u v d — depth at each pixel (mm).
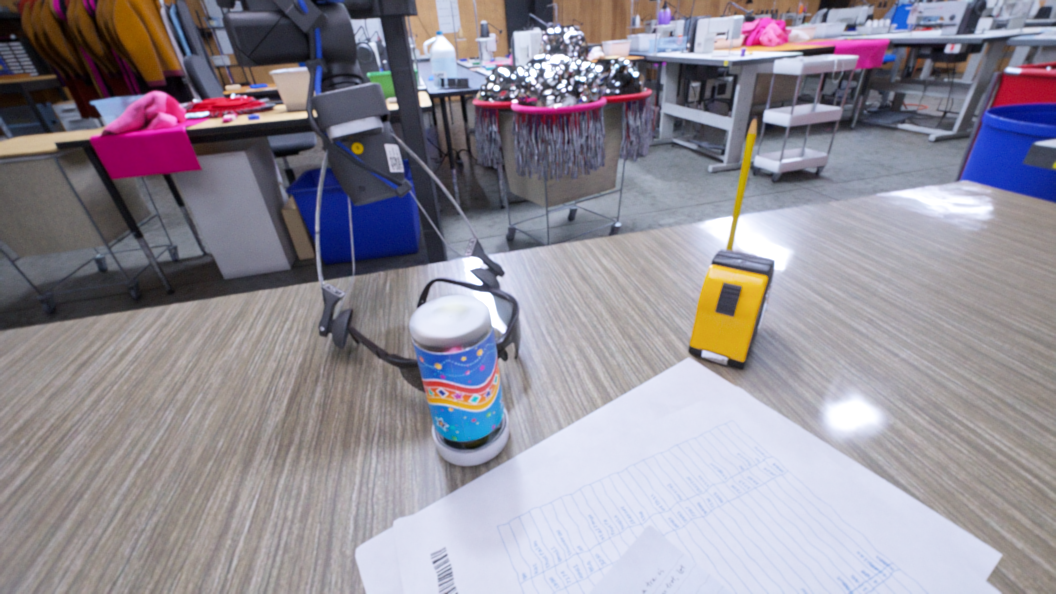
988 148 1385
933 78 6480
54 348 468
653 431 322
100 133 1832
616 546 253
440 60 2630
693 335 384
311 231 2203
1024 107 1497
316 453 325
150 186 3980
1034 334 391
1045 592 221
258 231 2175
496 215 2804
